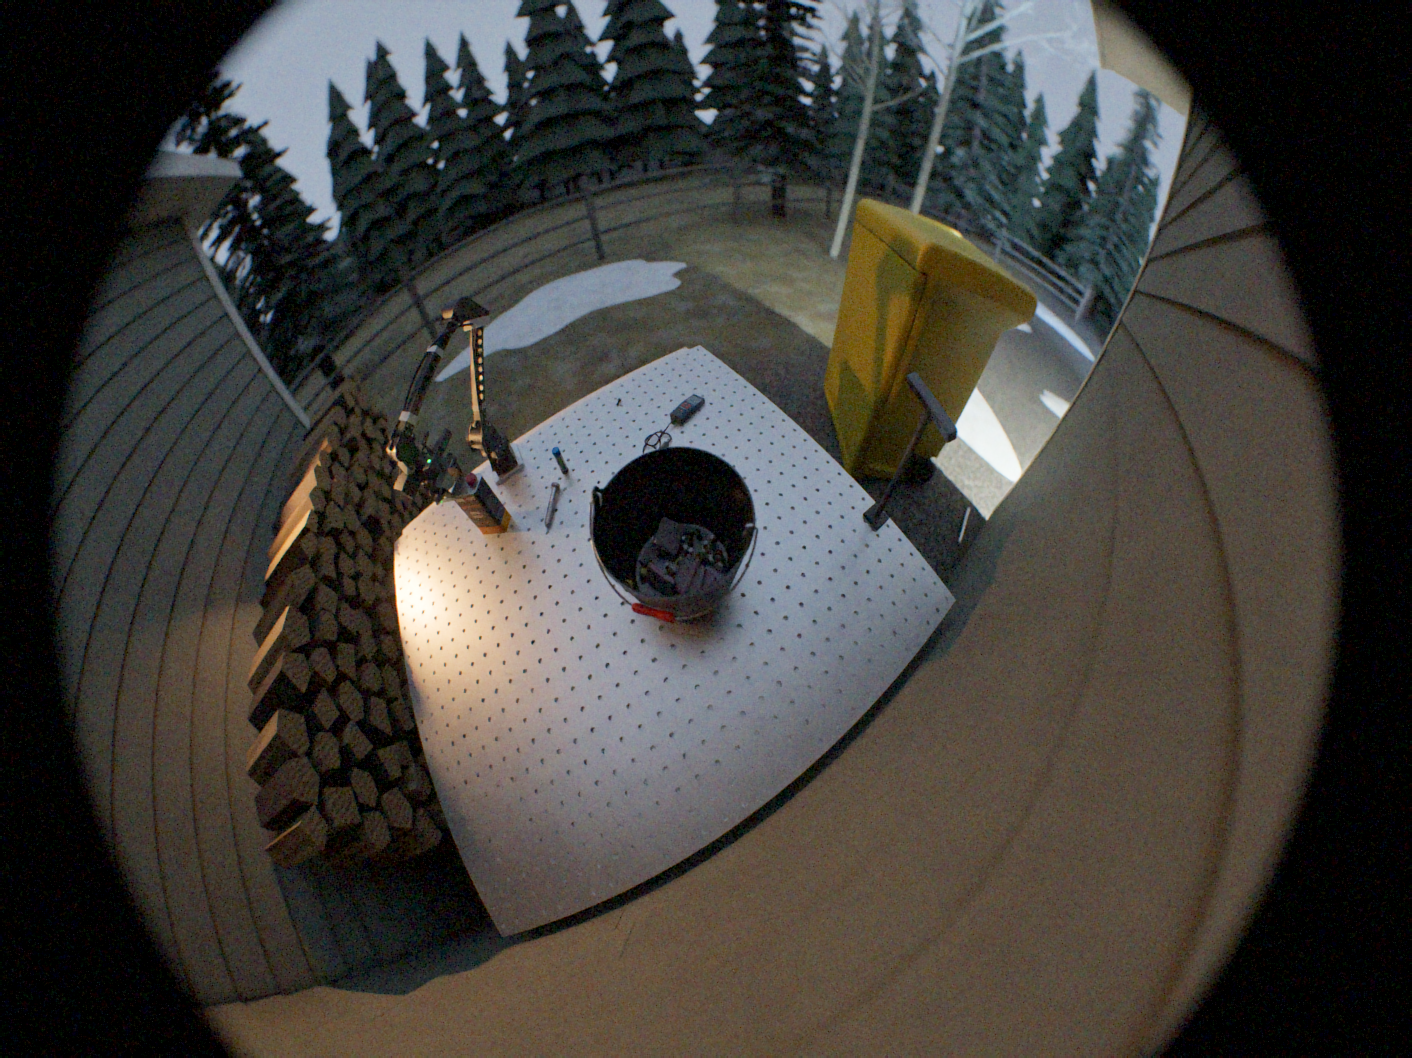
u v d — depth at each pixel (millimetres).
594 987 222
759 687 740
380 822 512
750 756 673
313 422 1055
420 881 757
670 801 639
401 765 755
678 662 778
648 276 3304
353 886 433
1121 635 118
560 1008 180
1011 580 534
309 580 618
